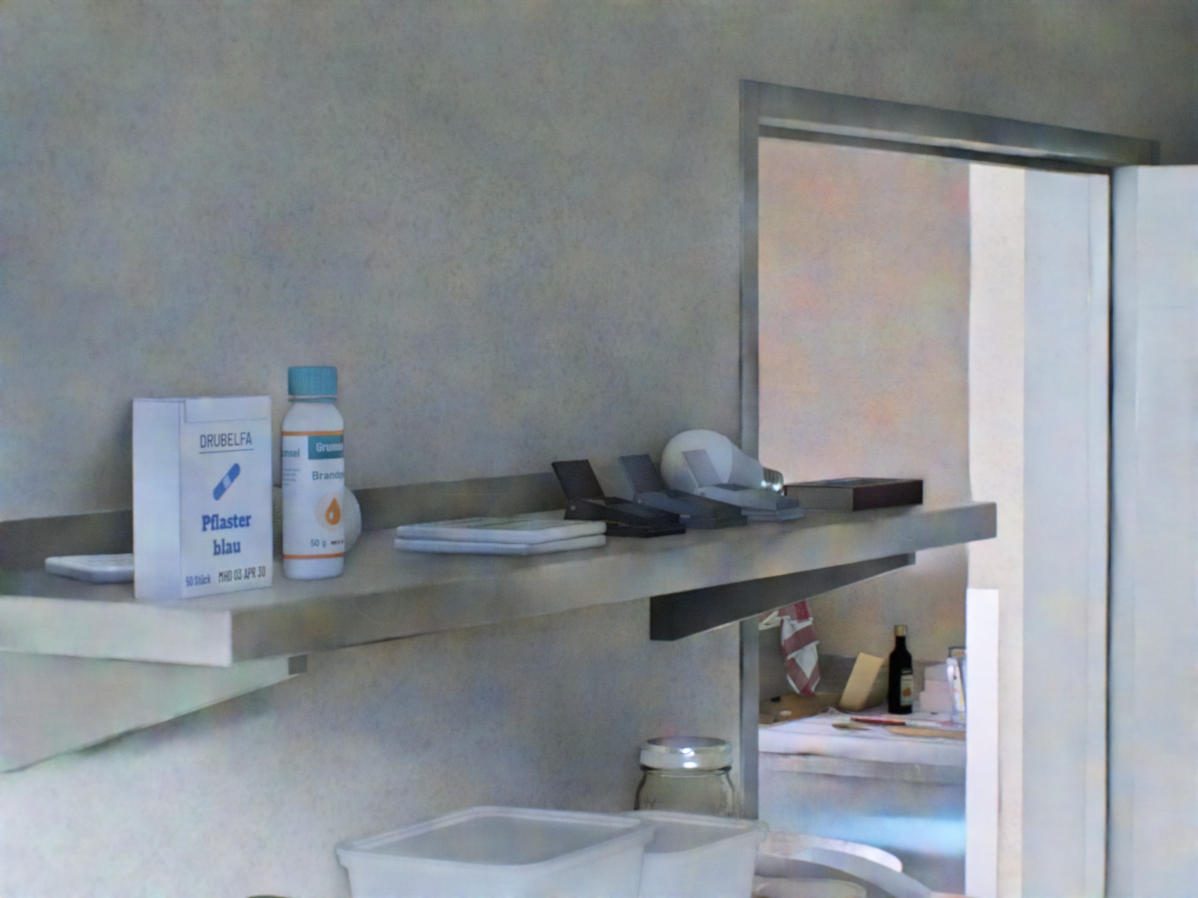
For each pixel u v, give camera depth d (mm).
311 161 1988
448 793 2149
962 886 6547
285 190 1963
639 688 2388
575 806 2305
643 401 2384
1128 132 3327
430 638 2124
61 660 1672
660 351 2407
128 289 1826
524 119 2219
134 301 1831
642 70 2372
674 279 2424
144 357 1840
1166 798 3347
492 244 2185
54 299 1766
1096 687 3429
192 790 1890
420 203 2102
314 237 1992
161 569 1552
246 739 1939
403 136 2081
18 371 1740
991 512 2343
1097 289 3409
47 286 1761
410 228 2091
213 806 1910
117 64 1812
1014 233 3718
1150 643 3350
